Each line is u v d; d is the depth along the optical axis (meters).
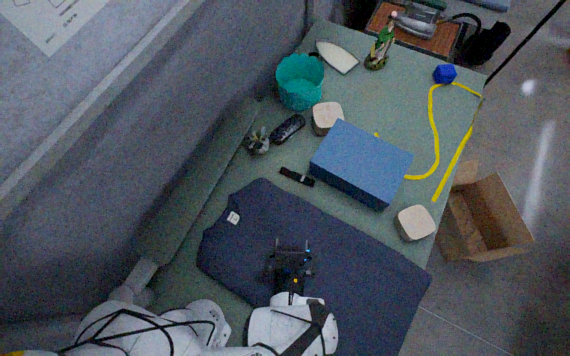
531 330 1.489
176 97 0.735
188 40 0.685
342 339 0.772
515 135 1.942
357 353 0.754
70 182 0.559
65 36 0.438
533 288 1.567
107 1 0.472
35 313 0.622
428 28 1.206
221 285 0.859
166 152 0.797
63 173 0.537
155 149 0.749
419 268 0.833
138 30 0.550
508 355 1.448
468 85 1.131
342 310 0.809
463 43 2.277
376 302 0.816
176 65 0.685
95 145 0.575
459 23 1.273
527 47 2.247
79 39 0.460
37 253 0.561
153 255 0.740
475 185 1.641
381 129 1.060
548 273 1.596
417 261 0.875
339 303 0.816
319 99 1.090
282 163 1.014
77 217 0.613
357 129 0.933
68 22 0.433
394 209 0.940
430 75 1.155
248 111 0.910
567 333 1.480
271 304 0.636
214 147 0.861
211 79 0.842
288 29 1.188
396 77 1.154
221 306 0.836
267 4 0.947
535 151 1.892
